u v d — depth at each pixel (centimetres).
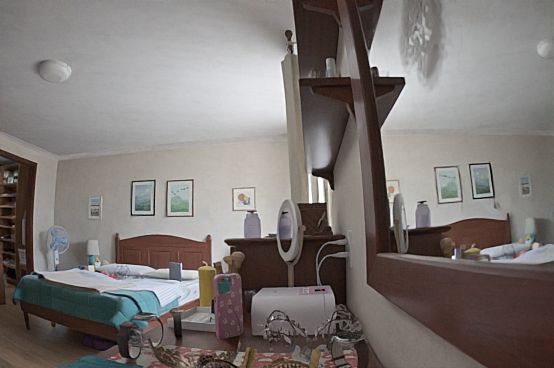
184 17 180.5
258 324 67.6
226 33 202.7
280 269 108.2
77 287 206.6
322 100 74.1
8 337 165.6
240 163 420.7
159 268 398.4
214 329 70.3
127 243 409.4
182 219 414.1
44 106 271.8
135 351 48.3
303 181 187.7
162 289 253.0
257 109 336.1
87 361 38.3
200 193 418.5
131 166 438.0
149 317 54.1
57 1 135.5
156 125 363.9
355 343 40.2
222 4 172.0
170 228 413.4
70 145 407.3
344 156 103.1
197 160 428.0
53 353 171.5
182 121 357.8
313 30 85.7
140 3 159.6
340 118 85.5
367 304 64.8
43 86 231.8
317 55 99.4
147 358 47.3
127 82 255.3
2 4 114.4
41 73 199.6
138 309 202.2
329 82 66.3
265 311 68.3
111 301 198.6
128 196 429.3
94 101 282.0
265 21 191.9
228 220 407.5
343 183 110.2
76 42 182.9
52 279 215.3
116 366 39.9
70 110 293.2
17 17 133.3
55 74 205.0
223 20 188.1
